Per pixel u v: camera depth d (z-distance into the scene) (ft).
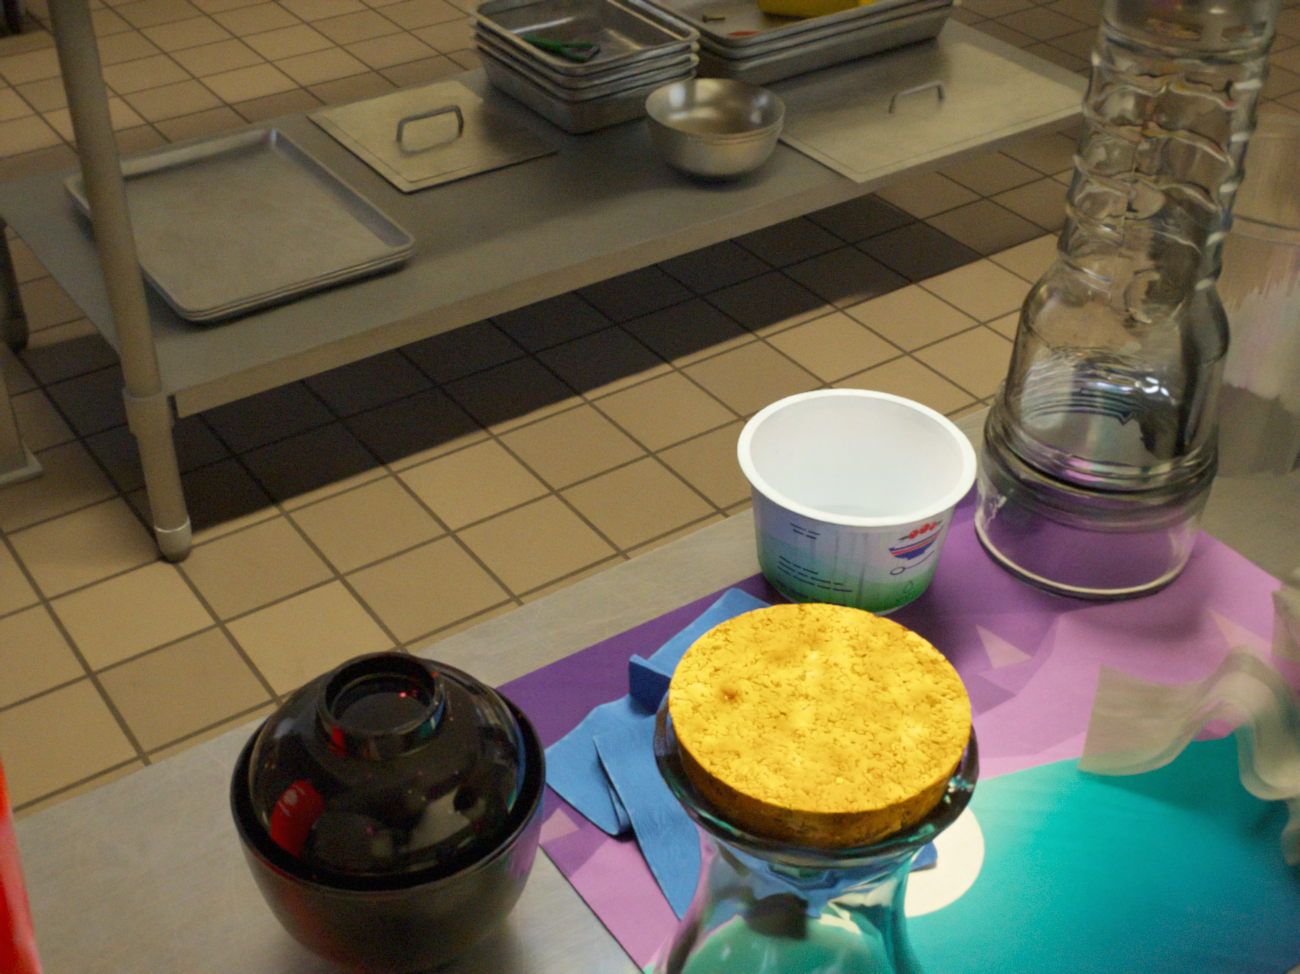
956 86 8.992
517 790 1.615
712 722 1.416
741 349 8.366
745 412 7.904
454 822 1.552
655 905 1.817
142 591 6.762
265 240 7.363
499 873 1.593
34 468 7.368
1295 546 2.361
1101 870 1.868
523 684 2.097
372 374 8.116
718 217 7.741
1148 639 2.188
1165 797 1.960
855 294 8.838
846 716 1.425
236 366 6.620
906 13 9.285
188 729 6.131
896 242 9.323
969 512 2.406
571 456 7.585
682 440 7.705
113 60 11.240
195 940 1.773
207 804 1.930
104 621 6.608
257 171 7.921
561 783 1.955
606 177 8.059
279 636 6.555
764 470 2.276
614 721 2.016
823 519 2.061
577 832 1.900
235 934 1.780
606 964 1.757
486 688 1.679
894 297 8.820
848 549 2.101
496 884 1.599
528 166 8.142
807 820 1.345
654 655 2.137
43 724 6.138
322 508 7.234
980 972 1.753
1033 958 1.768
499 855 1.575
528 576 6.883
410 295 7.101
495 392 8.005
